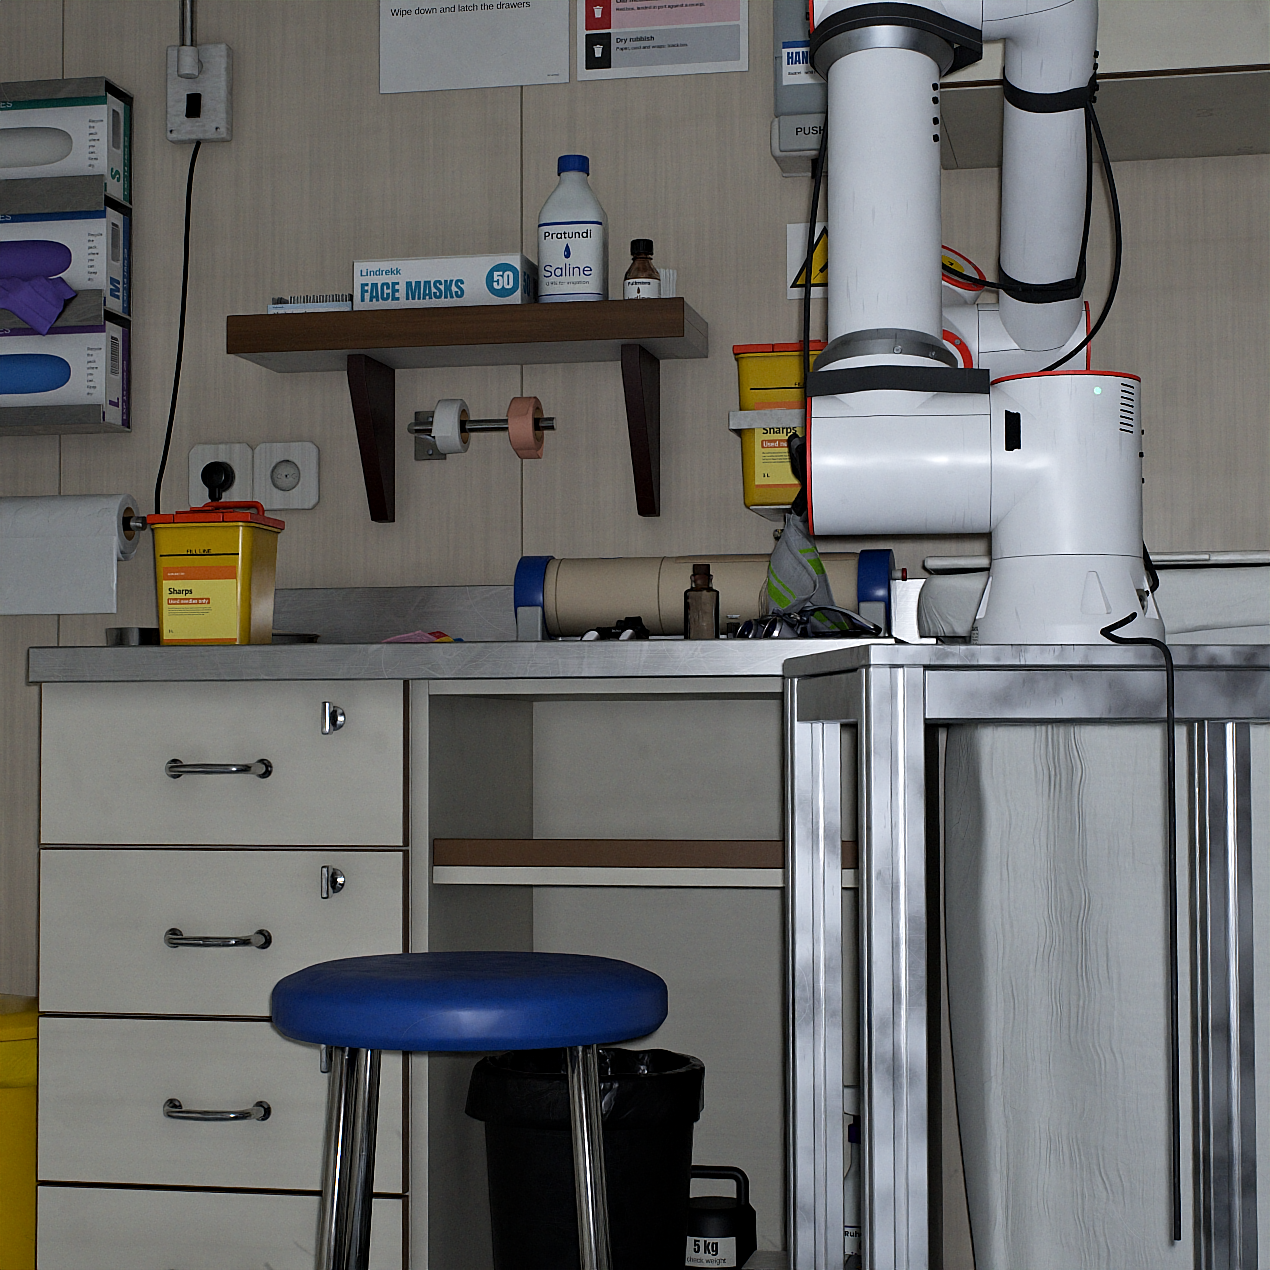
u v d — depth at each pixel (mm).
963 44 1969
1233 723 2027
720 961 2844
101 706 2527
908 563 2836
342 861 2467
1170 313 2787
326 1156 1984
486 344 2790
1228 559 2305
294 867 2477
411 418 2967
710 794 2855
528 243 2946
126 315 3026
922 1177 1696
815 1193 1969
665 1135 2484
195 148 3018
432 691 2476
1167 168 2795
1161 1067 2314
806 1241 1959
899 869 1711
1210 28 2428
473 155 2965
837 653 1812
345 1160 1980
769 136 2892
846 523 1887
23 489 3066
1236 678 1745
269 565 2598
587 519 2916
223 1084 2482
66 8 3083
